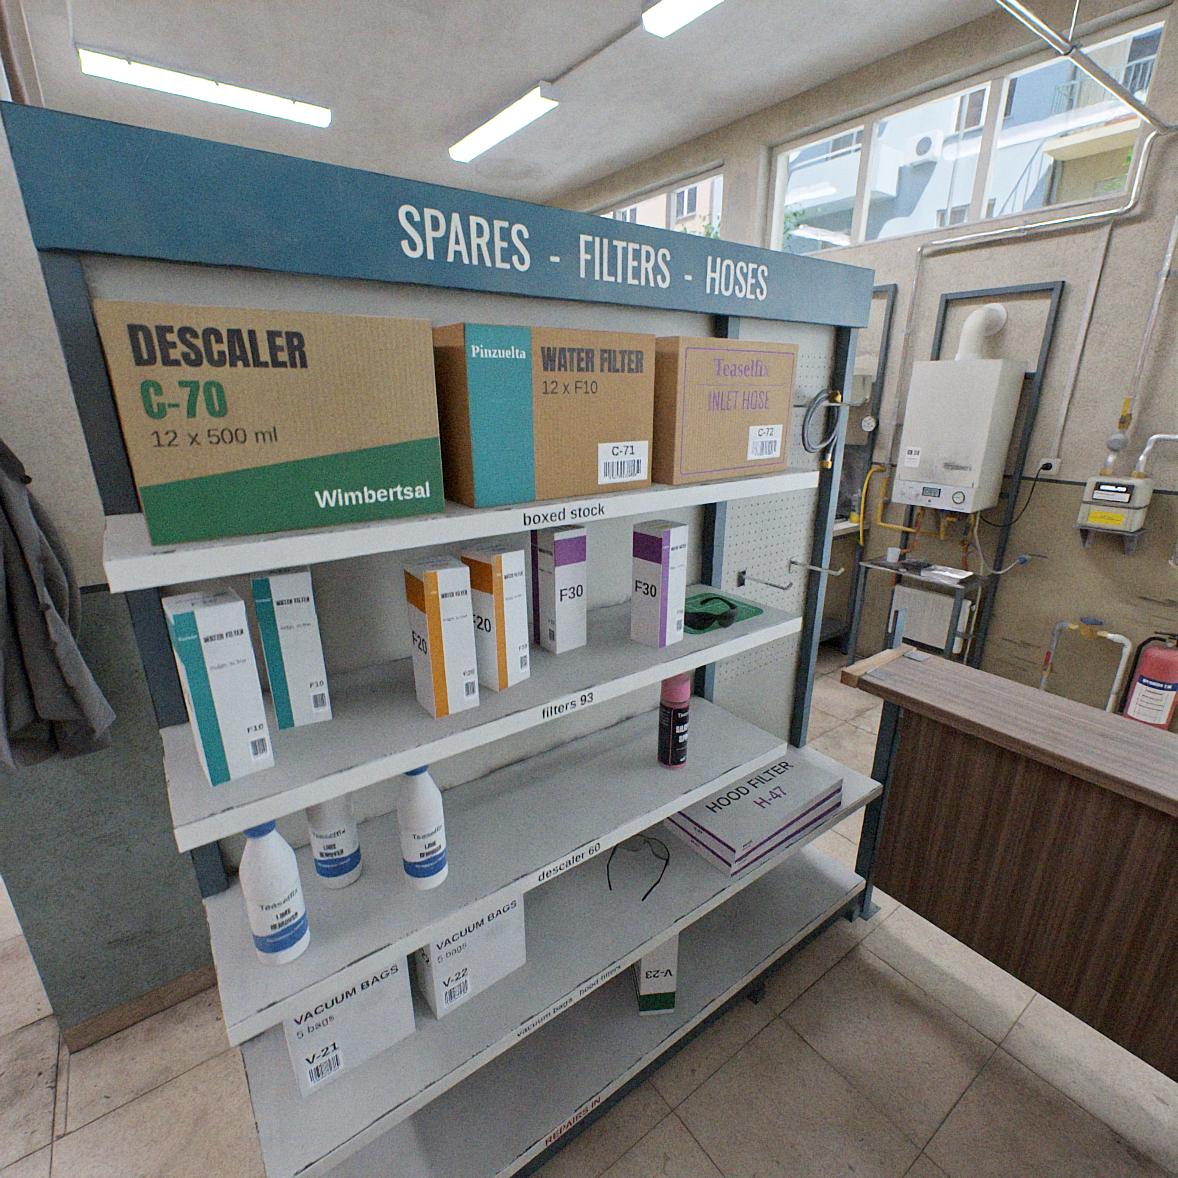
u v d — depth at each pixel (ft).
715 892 4.848
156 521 2.146
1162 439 8.606
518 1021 3.862
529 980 4.129
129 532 2.380
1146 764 4.068
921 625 11.529
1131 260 8.656
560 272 3.561
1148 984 4.774
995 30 9.380
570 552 3.726
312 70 11.101
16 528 3.933
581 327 3.968
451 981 3.859
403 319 2.425
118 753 4.972
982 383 9.459
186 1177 4.512
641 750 4.734
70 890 5.022
